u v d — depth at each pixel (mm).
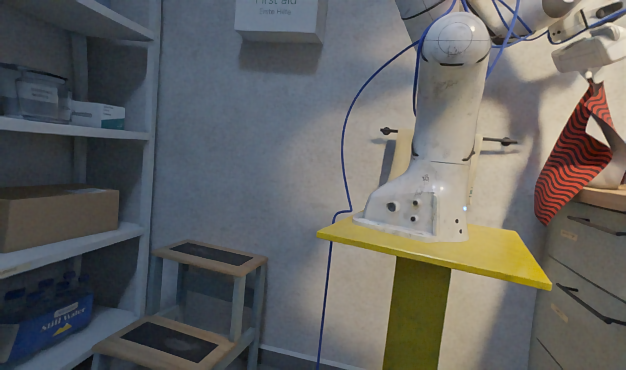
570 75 1073
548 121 1094
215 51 1333
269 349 1368
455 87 546
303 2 1112
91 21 1196
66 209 1144
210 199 1388
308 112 1268
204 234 1406
